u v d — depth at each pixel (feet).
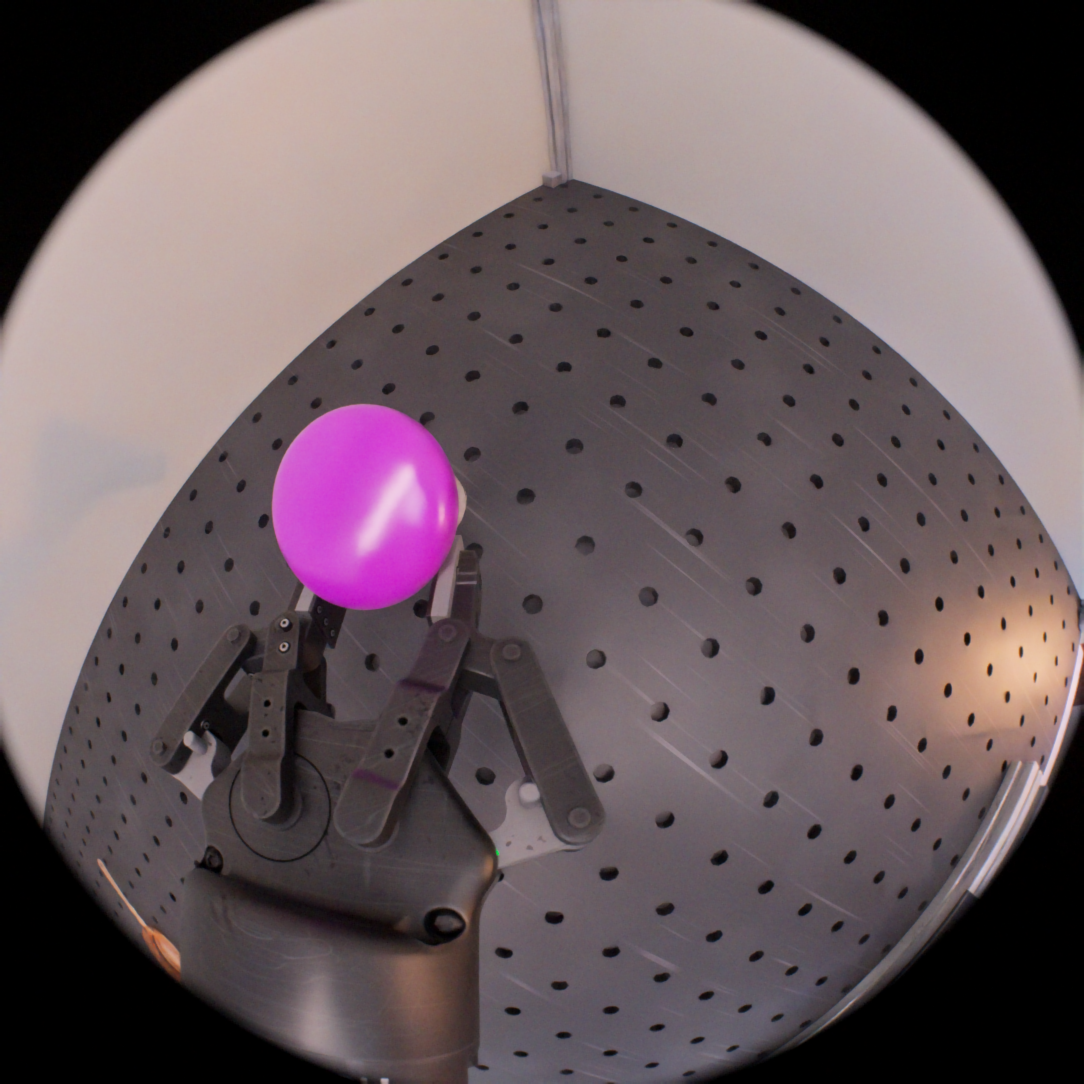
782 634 0.819
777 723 0.760
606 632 0.863
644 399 1.024
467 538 0.953
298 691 0.349
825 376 1.009
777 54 0.440
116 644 0.958
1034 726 0.558
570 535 0.933
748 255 1.193
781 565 0.865
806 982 0.475
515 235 1.296
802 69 0.440
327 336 1.222
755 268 1.193
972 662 0.704
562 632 0.871
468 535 0.955
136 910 0.595
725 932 0.602
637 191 1.297
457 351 1.128
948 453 0.897
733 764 0.746
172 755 0.269
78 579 0.840
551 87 0.961
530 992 0.587
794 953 0.533
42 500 0.613
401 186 1.022
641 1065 0.428
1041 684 0.598
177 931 0.594
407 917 0.207
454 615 0.430
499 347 1.118
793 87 0.522
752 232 1.123
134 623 0.975
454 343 1.140
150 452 0.931
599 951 0.624
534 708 0.340
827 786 0.693
